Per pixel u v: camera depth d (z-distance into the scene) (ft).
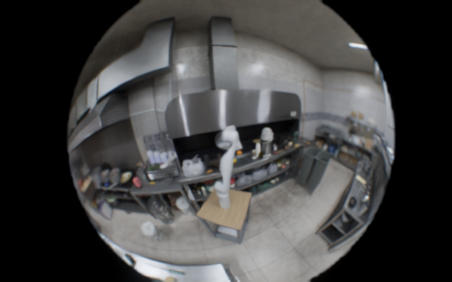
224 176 2.358
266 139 4.715
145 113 3.963
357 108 4.287
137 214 3.590
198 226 4.047
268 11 1.779
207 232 3.723
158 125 4.422
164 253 1.781
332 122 8.231
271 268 1.303
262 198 5.780
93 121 1.135
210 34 3.060
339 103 6.635
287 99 4.908
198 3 1.194
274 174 5.811
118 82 1.912
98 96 1.402
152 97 3.875
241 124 4.447
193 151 5.352
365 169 1.718
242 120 4.403
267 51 5.059
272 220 4.099
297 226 3.216
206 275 0.574
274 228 3.580
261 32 3.919
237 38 4.234
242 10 1.976
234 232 3.220
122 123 3.552
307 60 6.348
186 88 4.487
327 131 8.022
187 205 4.430
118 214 2.535
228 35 3.058
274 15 1.991
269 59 5.294
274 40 4.677
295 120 6.195
